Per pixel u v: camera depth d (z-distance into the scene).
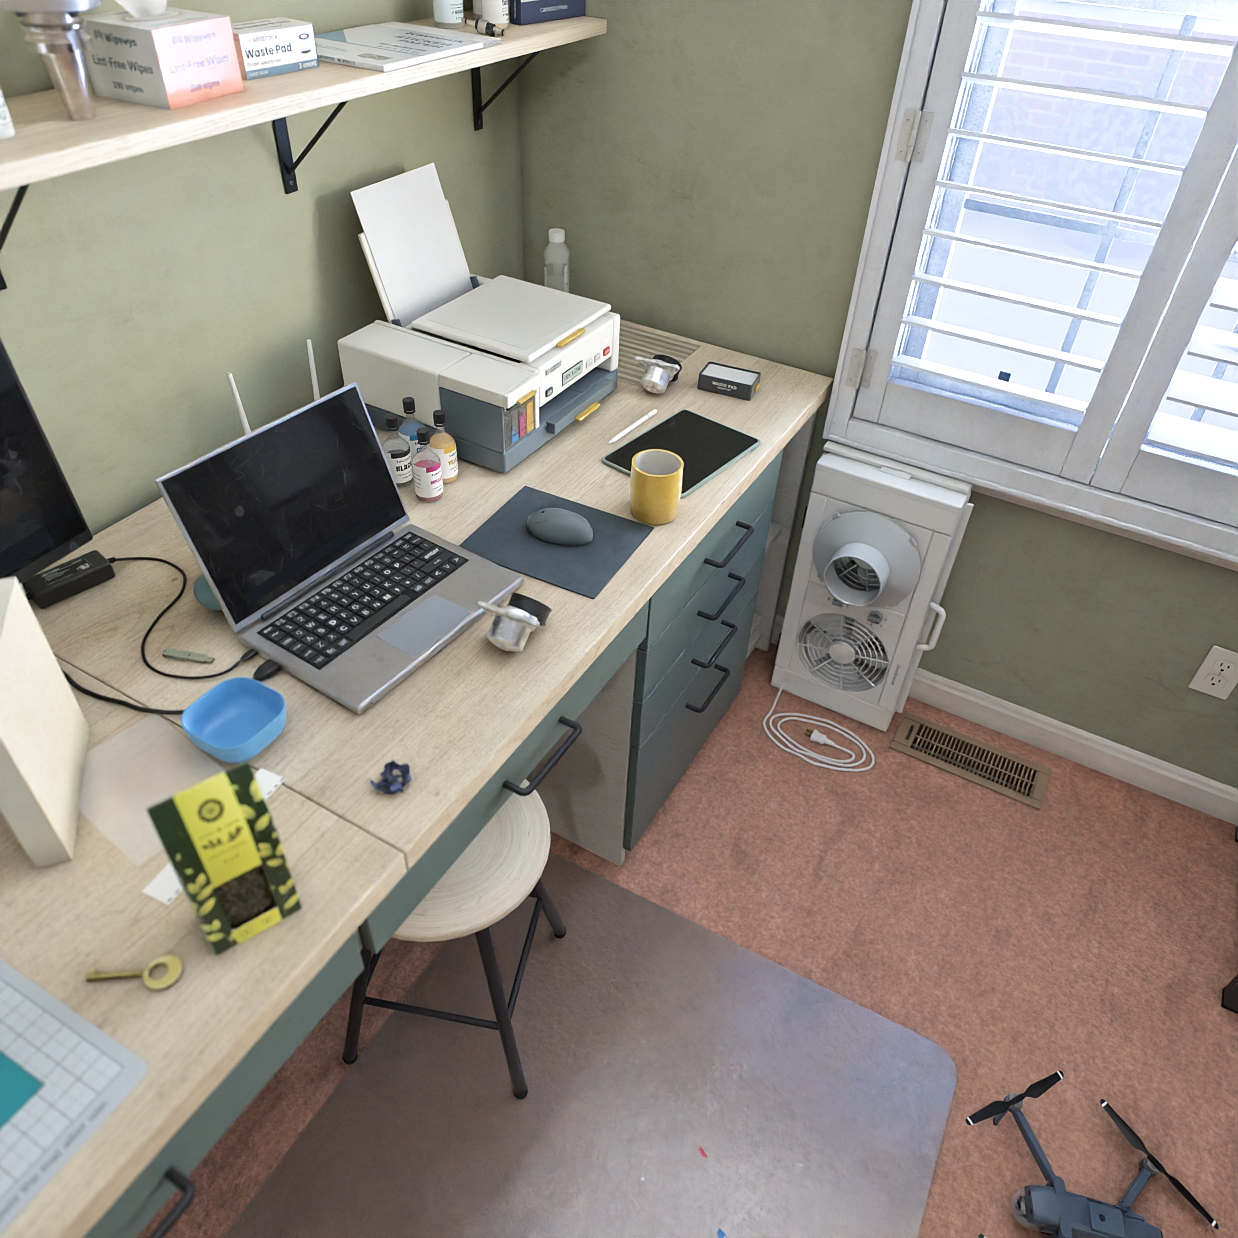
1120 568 1.820
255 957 0.892
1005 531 1.898
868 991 1.673
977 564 1.971
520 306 1.669
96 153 0.978
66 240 1.216
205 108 1.095
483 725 1.129
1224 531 1.625
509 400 1.452
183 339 1.422
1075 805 2.013
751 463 1.612
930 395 1.770
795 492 2.039
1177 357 1.523
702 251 1.892
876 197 1.603
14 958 0.881
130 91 1.095
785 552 2.143
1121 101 1.362
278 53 1.230
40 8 0.934
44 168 0.939
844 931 1.762
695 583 1.551
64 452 1.318
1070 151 1.416
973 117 1.607
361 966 0.996
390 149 1.651
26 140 0.969
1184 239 1.430
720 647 1.724
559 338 1.580
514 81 1.877
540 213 2.032
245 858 0.843
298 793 1.044
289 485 1.242
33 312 1.212
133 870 0.958
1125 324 1.535
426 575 1.318
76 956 0.885
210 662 1.186
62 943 0.895
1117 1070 1.584
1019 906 1.818
